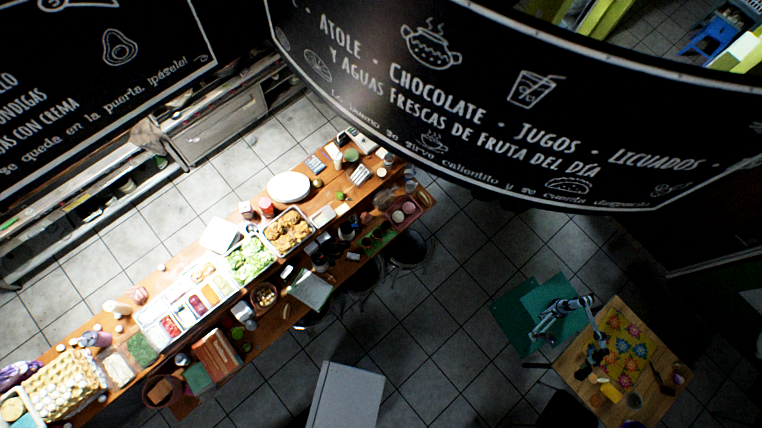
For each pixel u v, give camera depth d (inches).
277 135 178.27
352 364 153.02
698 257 156.02
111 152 135.07
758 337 138.45
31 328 148.49
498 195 78.01
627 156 58.12
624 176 63.59
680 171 61.13
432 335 158.23
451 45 49.76
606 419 125.78
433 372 154.27
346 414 117.16
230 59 83.06
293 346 153.36
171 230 162.76
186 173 170.19
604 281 169.62
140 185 159.13
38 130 65.75
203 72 80.77
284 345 153.23
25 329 148.24
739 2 191.77
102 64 64.94
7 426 100.70
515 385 155.02
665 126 50.70
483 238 171.28
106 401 110.31
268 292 127.21
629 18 212.69
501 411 151.95
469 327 160.14
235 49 82.05
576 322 138.52
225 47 79.87
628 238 175.99
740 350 163.60
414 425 148.42
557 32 42.85
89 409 109.45
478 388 153.75
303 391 149.06
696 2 219.56
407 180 141.45
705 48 210.52
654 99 46.66
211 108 149.66
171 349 115.34
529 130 57.71
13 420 100.32
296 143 177.80
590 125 53.28
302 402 147.96
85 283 154.46
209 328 123.87
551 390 155.42
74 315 150.86
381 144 79.86
